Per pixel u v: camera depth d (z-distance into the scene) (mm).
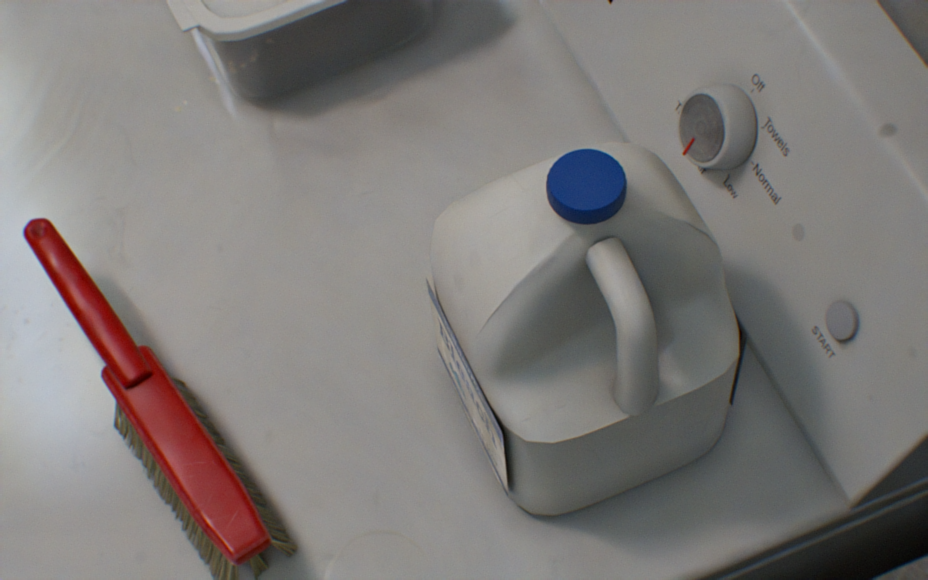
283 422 984
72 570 940
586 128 1090
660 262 813
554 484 888
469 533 937
